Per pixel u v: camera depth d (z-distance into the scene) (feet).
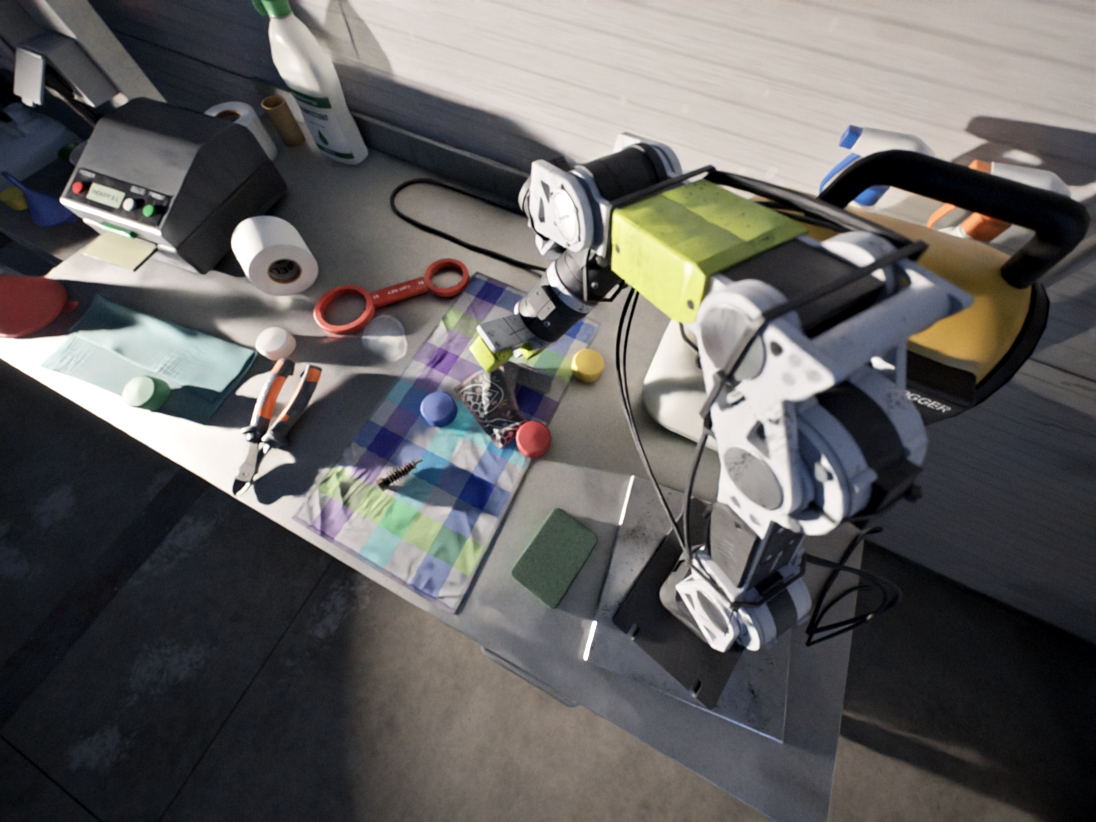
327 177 2.494
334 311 2.060
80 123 4.633
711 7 1.403
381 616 3.978
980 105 1.305
